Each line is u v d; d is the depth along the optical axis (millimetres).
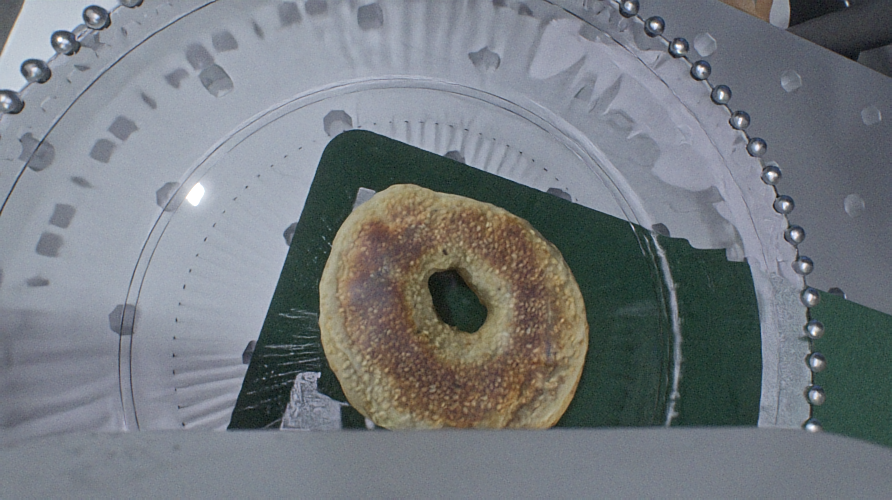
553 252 176
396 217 170
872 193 240
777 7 530
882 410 229
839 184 237
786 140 233
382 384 158
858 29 447
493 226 173
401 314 162
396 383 158
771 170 188
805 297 187
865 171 240
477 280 171
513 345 165
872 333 231
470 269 171
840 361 227
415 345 161
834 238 234
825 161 236
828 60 241
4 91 146
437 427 157
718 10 232
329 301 161
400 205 170
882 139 243
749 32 234
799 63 238
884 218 240
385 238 167
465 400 160
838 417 224
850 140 240
